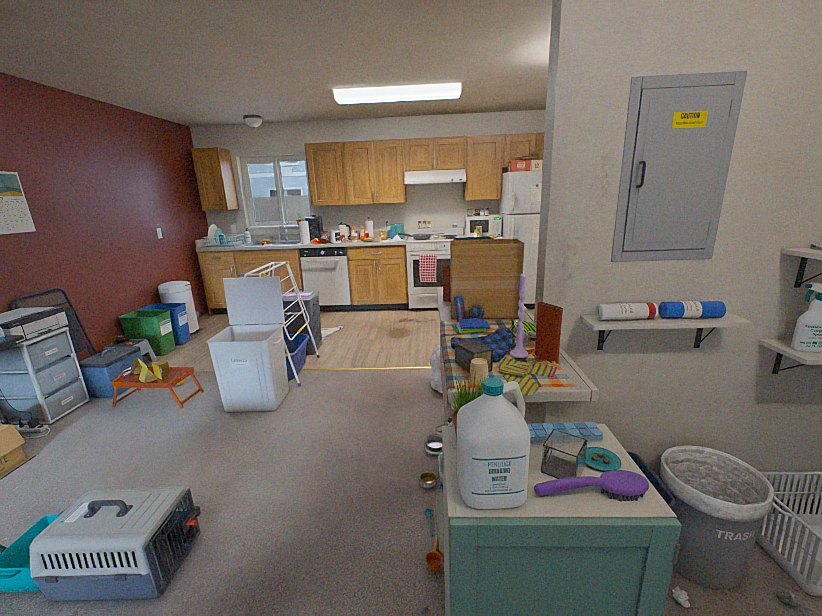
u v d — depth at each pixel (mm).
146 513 1534
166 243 4595
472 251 1640
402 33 2438
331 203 4999
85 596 1484
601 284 1494
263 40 2462
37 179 3088
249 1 1976
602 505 813
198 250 4939
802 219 1399
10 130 2896
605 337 1512
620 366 1590
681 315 1427
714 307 1410
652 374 1595
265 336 2988
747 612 1370
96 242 3623
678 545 770
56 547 1420
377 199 4923
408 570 1571
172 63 2800
